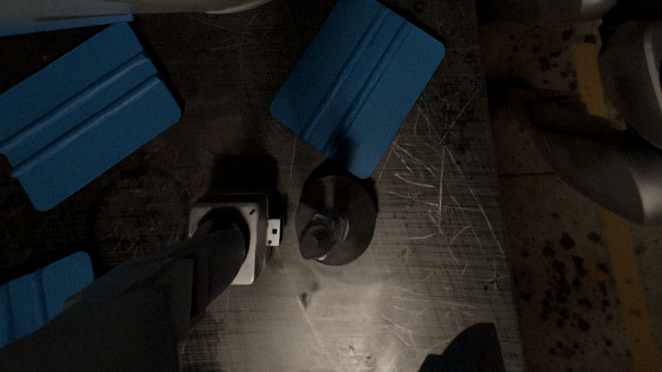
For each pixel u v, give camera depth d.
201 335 0.248
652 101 0.381
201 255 0.160
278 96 0.254
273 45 0.263
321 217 0.211
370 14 0.255
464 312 0.240
